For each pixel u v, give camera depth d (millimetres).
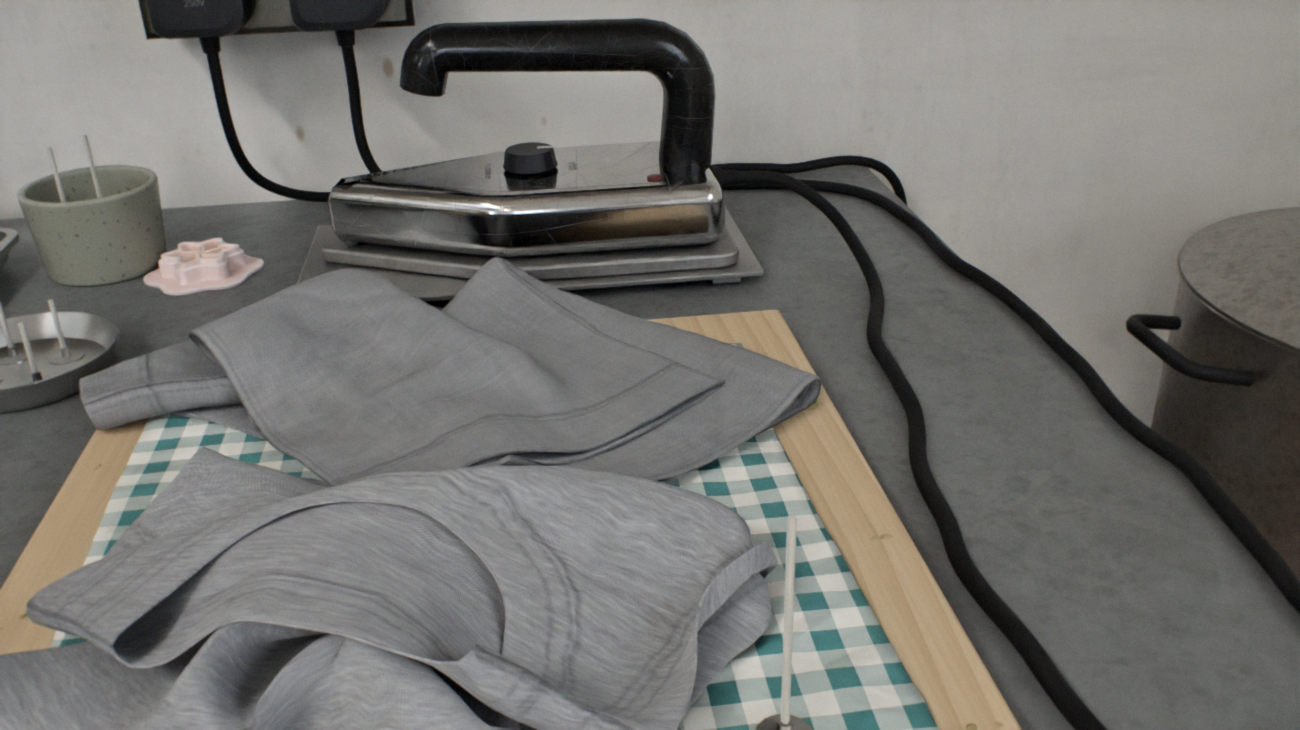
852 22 724
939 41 737
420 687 258
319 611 269
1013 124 768
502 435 385
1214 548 373
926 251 613
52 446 452
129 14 667
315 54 690
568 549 319
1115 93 768
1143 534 381
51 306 503
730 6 709
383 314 462
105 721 272
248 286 595
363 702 258
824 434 421
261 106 699
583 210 559
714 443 404
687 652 293
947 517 381
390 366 445
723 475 394
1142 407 884
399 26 651
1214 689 316
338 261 593
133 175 631
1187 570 363
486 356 431
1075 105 768
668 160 591
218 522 319
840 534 365
